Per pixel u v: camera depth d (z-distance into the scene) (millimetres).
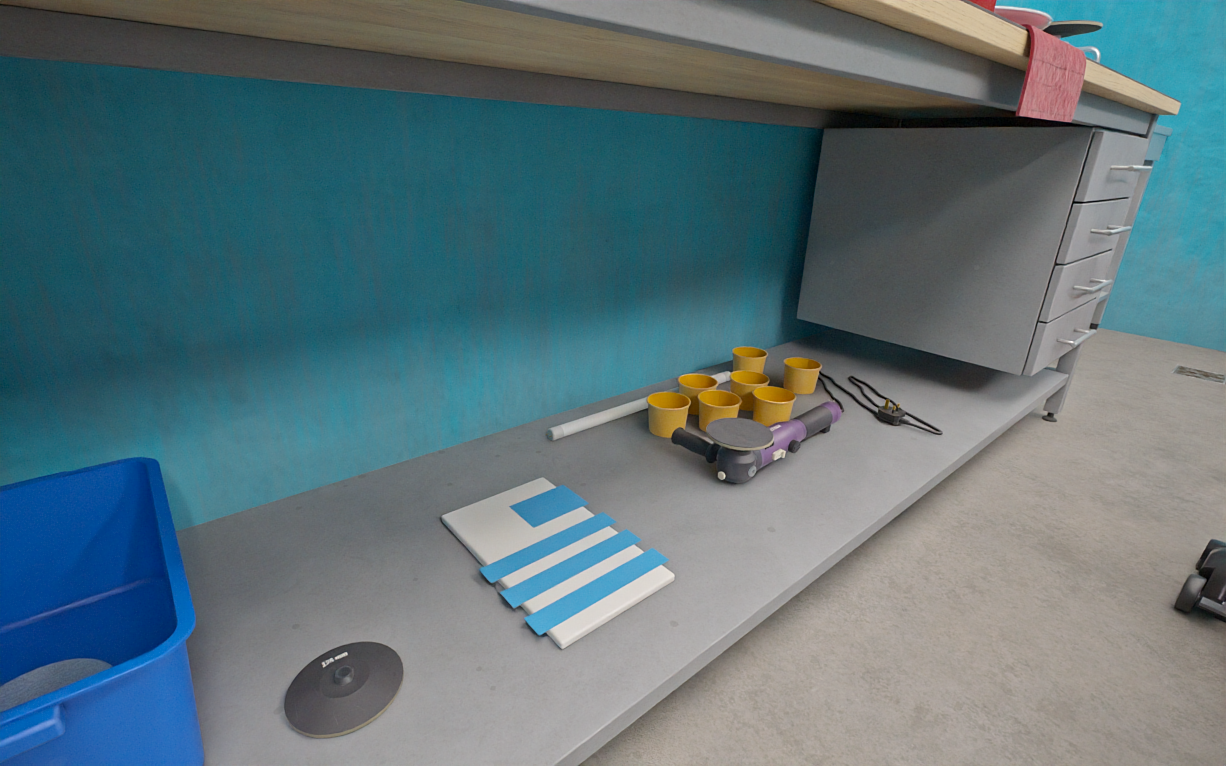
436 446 1227
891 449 1242
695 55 821
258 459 1004
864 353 1851
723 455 1071
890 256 1592
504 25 661
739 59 844
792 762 758
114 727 481
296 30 730
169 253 844
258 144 875
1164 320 2663
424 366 1156
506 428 1333
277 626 739
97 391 836
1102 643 962
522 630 745
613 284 1419
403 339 1112
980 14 642
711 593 818
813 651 929
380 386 1109
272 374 980
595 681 677
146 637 712
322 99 912
